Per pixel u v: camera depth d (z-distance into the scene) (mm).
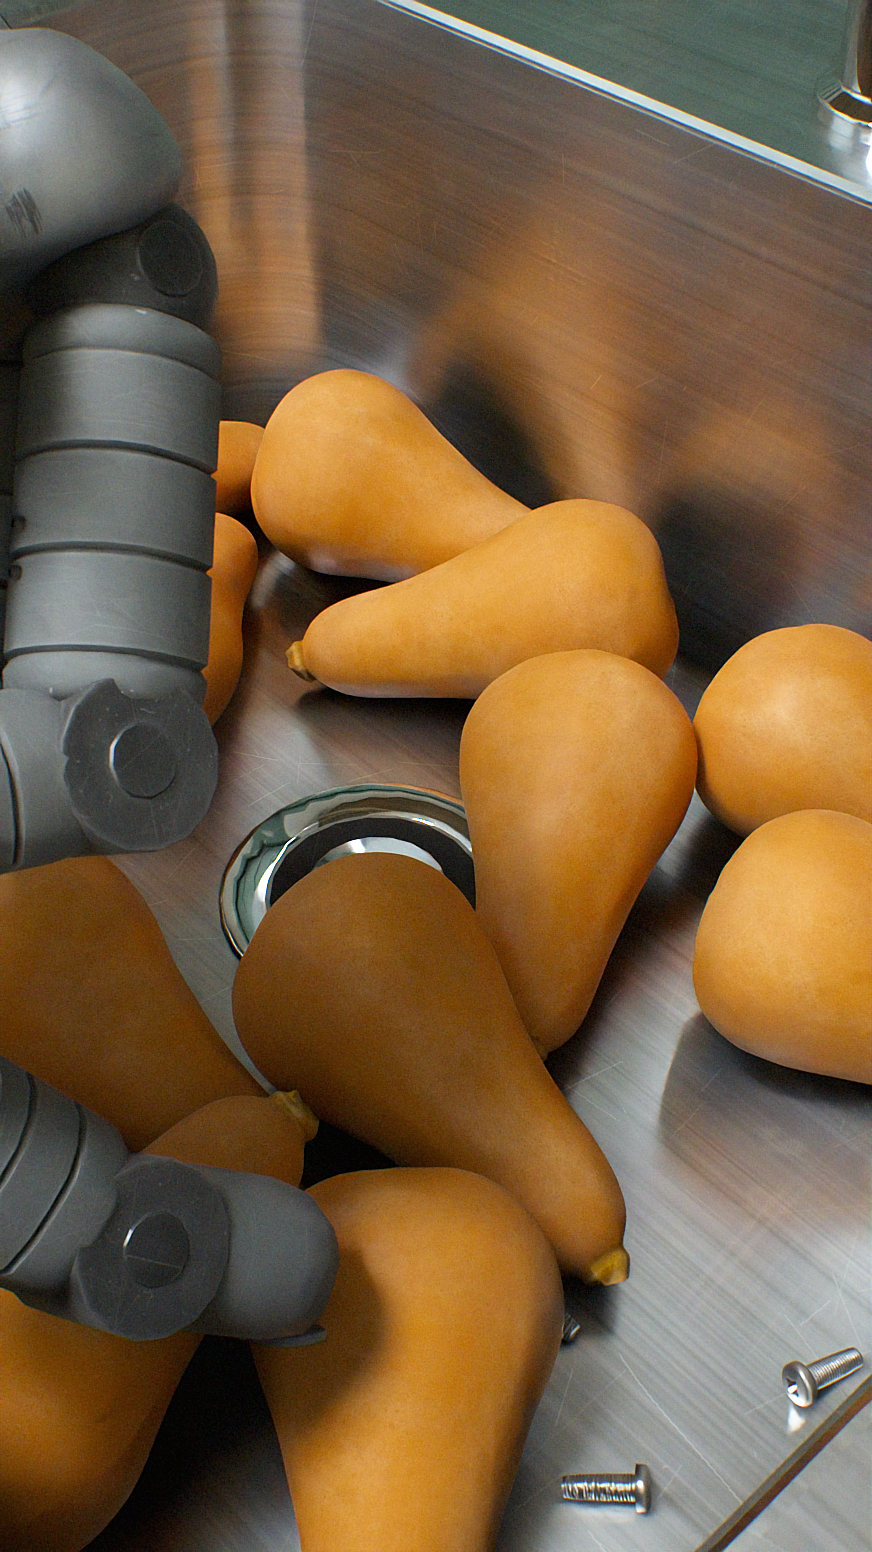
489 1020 439
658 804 499
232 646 555
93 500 283
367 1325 370
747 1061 491
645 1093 484
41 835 273
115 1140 320
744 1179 464
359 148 622
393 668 574
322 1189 400
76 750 275
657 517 591
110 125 276
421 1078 432
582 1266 429
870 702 503
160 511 286
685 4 575
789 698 502
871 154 497
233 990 453
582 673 504
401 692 583
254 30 615
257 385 695
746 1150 471
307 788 568
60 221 277
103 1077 439
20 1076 311
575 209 560
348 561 616
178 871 542
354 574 626
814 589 554
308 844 550
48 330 289
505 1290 379
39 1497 355
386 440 601
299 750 580
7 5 576
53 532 283
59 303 291
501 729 505
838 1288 442
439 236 611
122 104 279
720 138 510
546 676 506
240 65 623
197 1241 323
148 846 282
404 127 601
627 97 529
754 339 530
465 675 568
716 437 557
